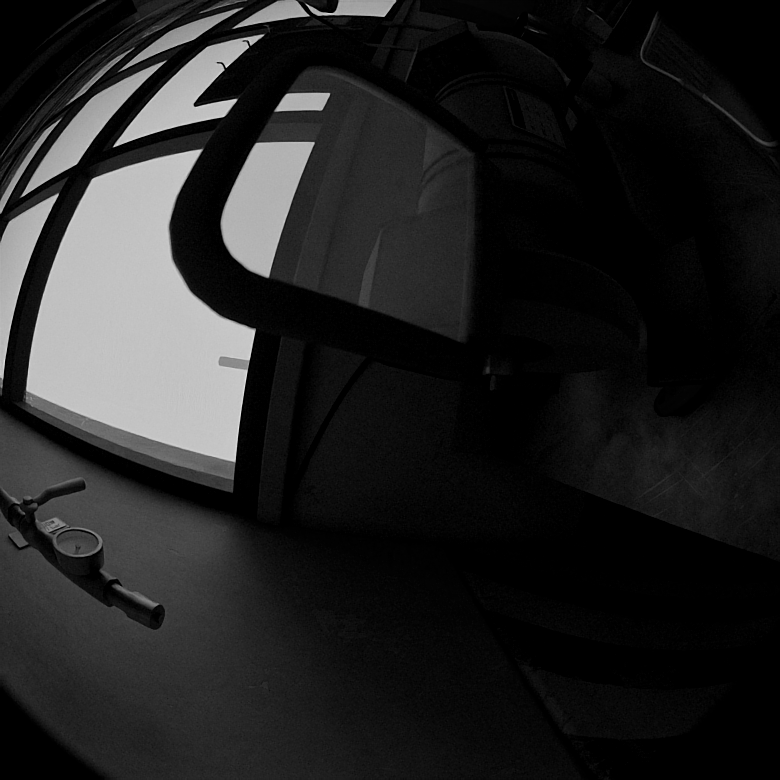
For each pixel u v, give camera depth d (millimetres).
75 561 125
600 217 167
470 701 151
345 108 564
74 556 125
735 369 93
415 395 553
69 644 82
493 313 94
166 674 122
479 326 90
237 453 521
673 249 91
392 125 580
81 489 227
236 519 489
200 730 79
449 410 555
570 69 121
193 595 249
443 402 555
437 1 237
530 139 135
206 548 361
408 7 610
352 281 557
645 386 194
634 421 203
